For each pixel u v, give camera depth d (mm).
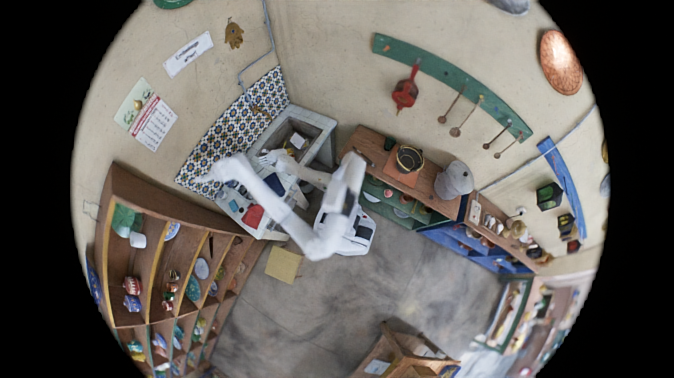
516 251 911
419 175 1146
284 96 1337
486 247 1334
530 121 406
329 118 1404
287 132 1502
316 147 1294
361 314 1551
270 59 940
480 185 1046
